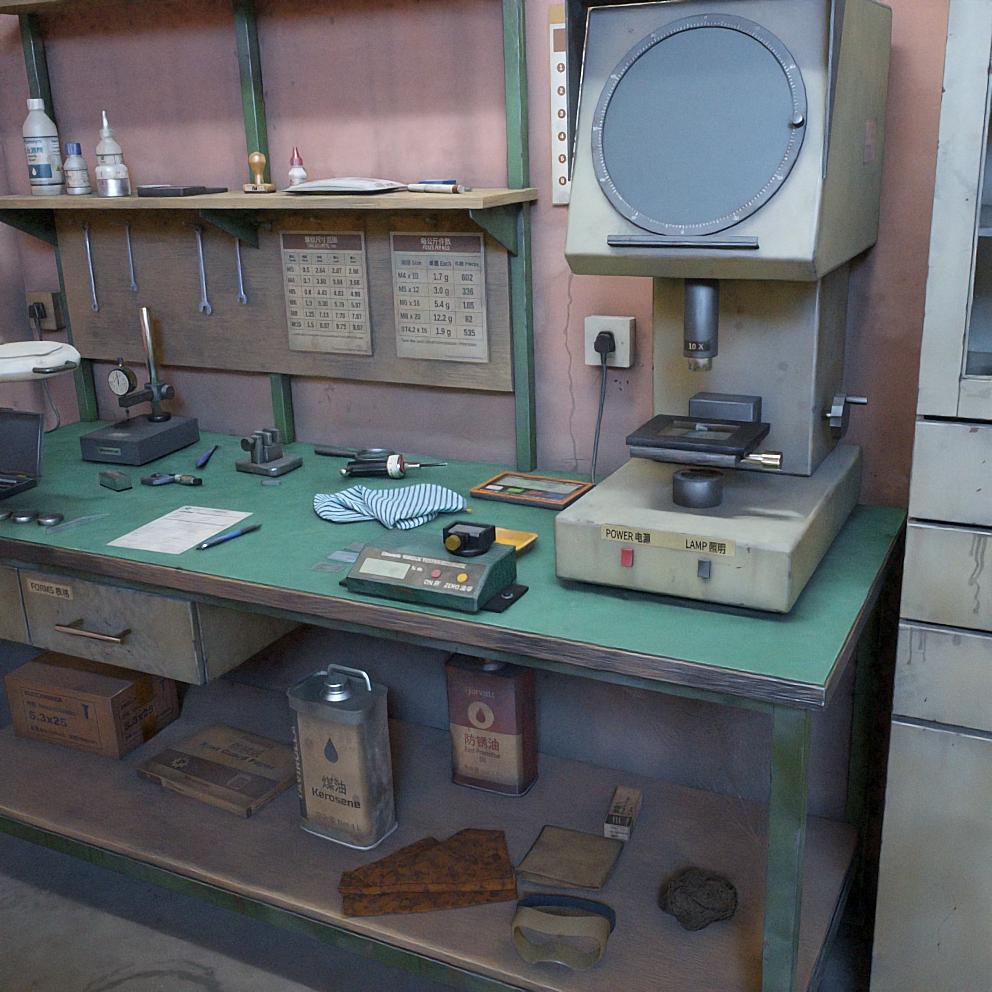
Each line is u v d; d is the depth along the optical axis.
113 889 2.302
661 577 1.569
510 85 1.988
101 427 2.660
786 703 1.374
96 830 2.192
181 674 1.918
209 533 1.930
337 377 2.326
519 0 1.944
